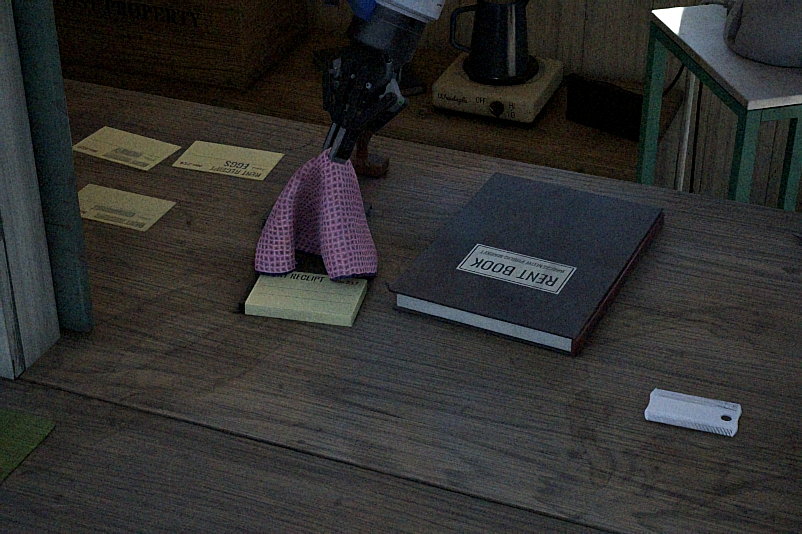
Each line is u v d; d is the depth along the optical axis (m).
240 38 3.106
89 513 1.351
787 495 1.371
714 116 3.192
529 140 2.985
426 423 1.462
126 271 1.699
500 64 3.022
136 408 1.485
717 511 1.351
